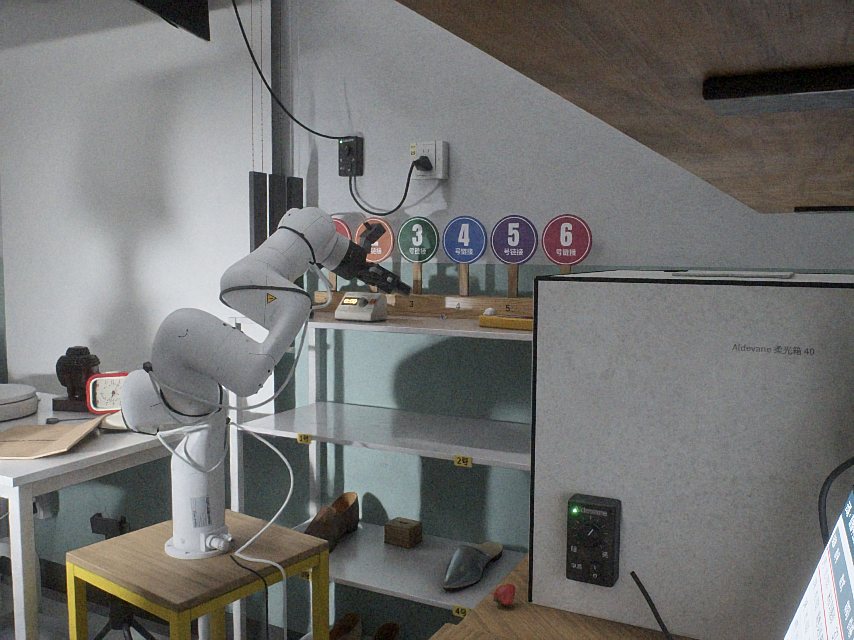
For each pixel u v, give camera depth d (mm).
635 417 877
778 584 821
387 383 1950
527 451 1522
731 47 119
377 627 2018
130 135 2174
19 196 2410
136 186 2177
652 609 853
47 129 2330
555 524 930
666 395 860
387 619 2002
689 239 1596
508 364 1798
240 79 1984
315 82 1983
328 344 2022
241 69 1980
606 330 885
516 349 1786
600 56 126
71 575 1420
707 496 848
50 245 2360
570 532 890
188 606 1241
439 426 1734
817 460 795
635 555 889
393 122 1889
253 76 1965
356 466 2011
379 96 1901
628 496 888
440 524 1910
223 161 2028
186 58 2061
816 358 789
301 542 1489
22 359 2460
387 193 1911
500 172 1773
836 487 789
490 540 1852
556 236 1647
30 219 2394
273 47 2034
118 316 2247
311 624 2060
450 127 1821
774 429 812
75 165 2284
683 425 854
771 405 811
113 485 2434
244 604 1783
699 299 837
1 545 1981
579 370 903
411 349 1911
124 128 2182
